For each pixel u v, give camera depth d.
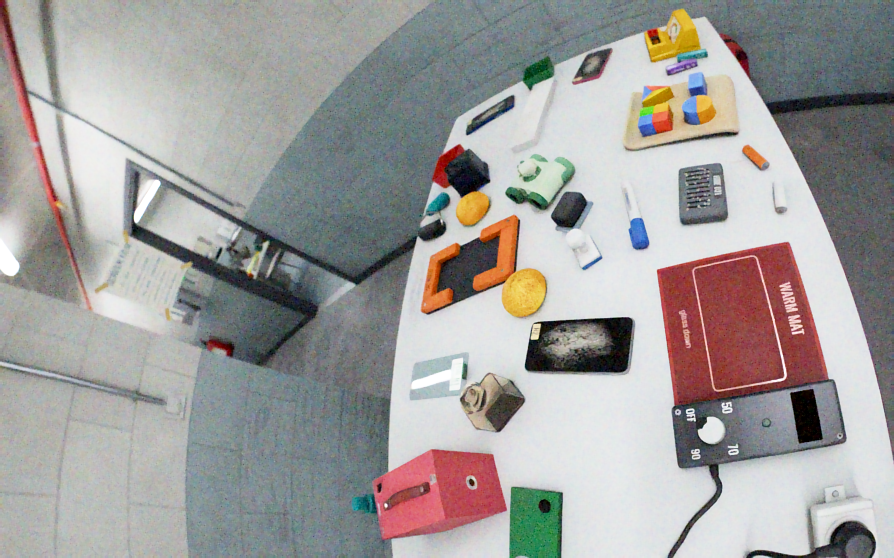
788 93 1.262
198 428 0.554
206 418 0.591
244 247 3.029
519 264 0.502
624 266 0.441
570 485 0.396
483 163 0.593
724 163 0.434
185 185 0.664
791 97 1.283
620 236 0.454
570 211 0.454
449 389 0.491
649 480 0.370
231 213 1.062
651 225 0.443
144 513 0.288
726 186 0.424
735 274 0.387
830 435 0.298
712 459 0.327
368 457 1.290
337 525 1.054
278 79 0.595
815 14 0.832
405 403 0.521
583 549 0.374
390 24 0.660
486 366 0.476
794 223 0.384
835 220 1.187
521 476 0.419
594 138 0.527
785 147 0.411
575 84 0.601
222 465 0.628
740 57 0.926
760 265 0.380
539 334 0.447
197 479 0.517
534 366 0.438
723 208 0.396
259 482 0.765
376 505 0.354
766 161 0.399
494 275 0.488
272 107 0.695
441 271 0.558
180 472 0.456
